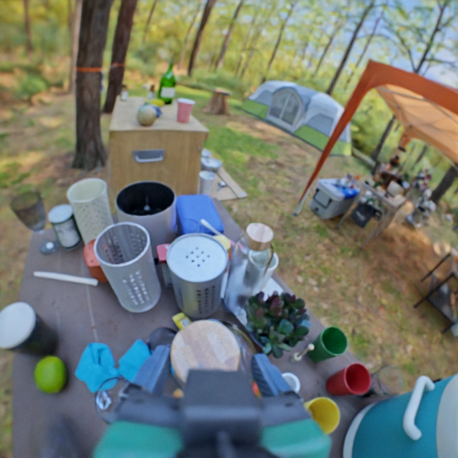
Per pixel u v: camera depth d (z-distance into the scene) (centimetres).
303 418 5.4
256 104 824.5
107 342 23.9
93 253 27.5
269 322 35.8
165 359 8.5
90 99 115.6
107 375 18.5
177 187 78.7
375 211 239.0
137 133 51.4
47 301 19.9
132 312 32.0
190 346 10.1
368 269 227.1
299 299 37.3
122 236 31.5
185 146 69.5
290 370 38.0
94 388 15.6
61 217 27.4
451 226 723.2
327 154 207.3
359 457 19.3
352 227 299.3
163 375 7.5
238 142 416.6
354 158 856.4
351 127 1158.3
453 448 9.8
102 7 66.4
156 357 8.2
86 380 15.6
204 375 5.2
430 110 240.7
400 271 252.6
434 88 119.1
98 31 79.3
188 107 67.9
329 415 26.6
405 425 16.1
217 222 58.2
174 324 35.4
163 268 36.8
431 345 157.5
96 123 138.8
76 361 17.1
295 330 35.6
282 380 9.3
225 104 590.1
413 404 18.7
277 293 41.0
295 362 40.1
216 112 591.8
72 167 137.5
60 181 116.8
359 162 810.8
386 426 21.3
